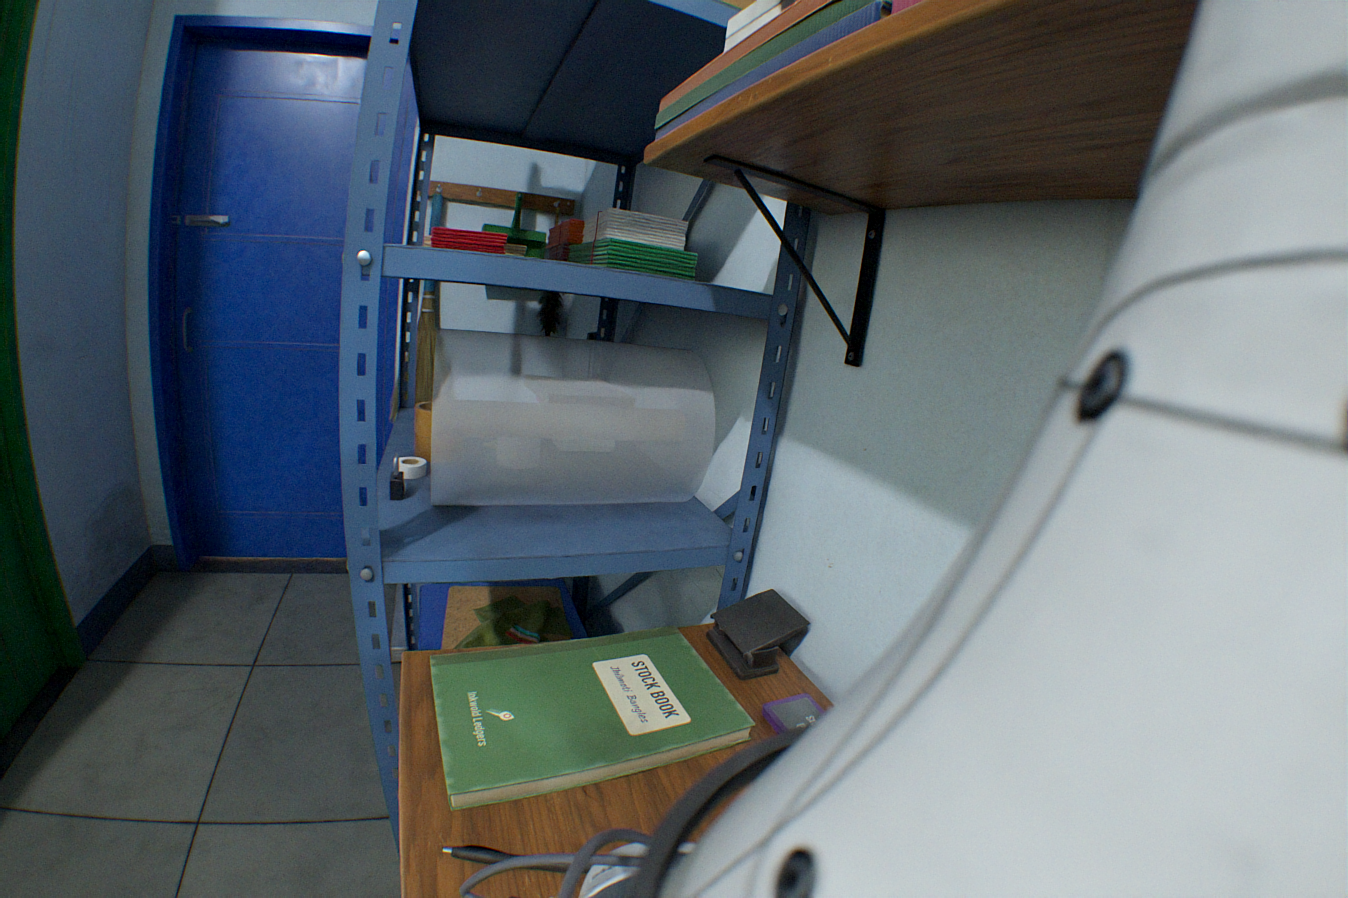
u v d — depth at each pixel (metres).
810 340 0.708
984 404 0.461
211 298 1.594
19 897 0.483
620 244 0.800
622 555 0.709
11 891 0.483
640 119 1.017
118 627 1.297
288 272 1.690
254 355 1.718
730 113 0.371
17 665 0.863
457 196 1.738
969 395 0.477
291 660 1.430
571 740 0.477
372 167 1.699
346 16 1.401
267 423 1.804
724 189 0.927
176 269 1.508
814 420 0.700
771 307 0.686
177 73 1.236
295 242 1.668
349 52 1.530
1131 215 0.319
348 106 1.595
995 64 0.208
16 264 0.825
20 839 0.583
